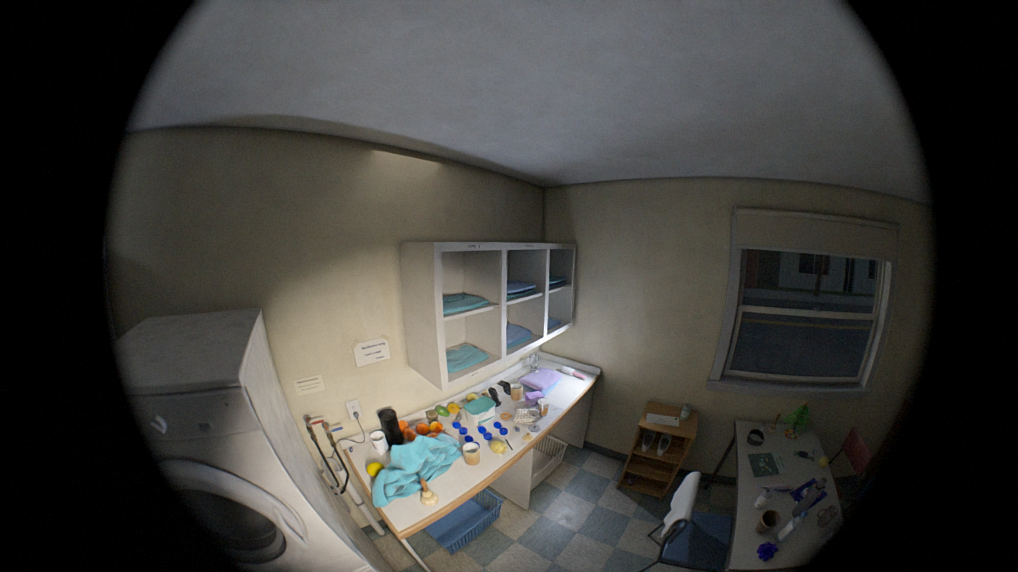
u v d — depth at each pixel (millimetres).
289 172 680
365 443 917
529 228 1981
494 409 1320
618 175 1570
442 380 996
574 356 2000
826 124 309
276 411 404
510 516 1171
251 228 576
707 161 1033
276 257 675
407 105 698
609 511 1146
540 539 959
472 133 992
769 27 165
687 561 379
